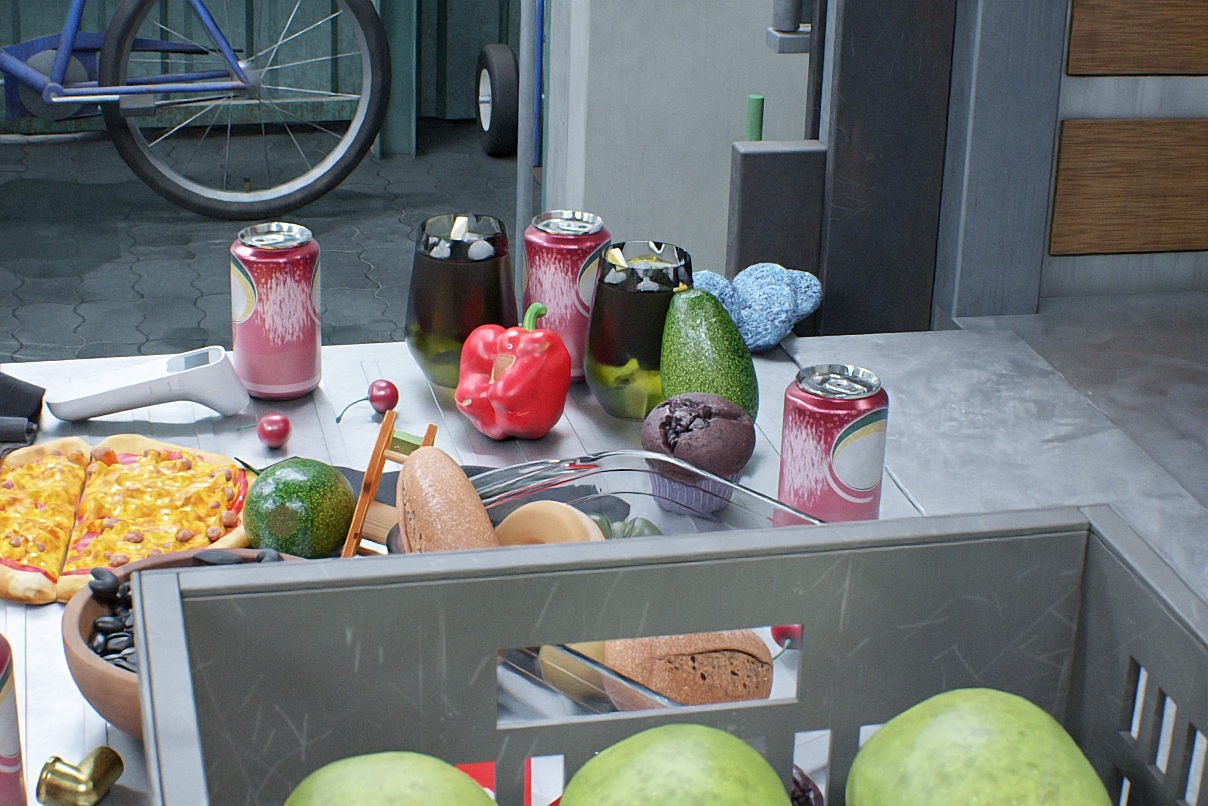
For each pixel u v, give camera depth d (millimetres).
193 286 4318
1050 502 1560
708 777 722
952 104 1884
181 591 758
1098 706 829
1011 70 1841
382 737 796
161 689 694
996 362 1807
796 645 1342
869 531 815
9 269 4382
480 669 794
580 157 3056
